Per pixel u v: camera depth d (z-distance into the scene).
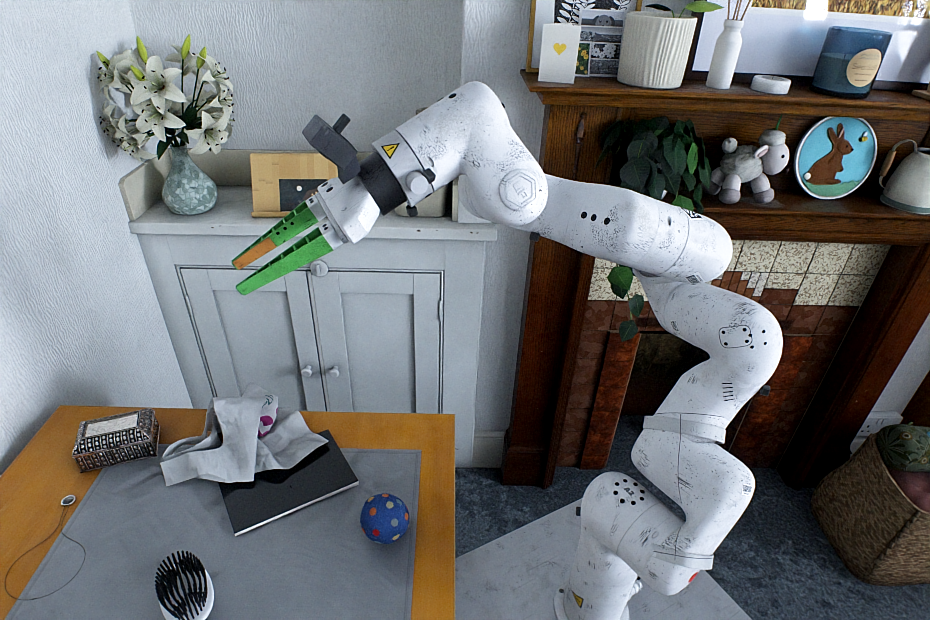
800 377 1.711
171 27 1.371
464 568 0.980
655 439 0.730
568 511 1.087
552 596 0.941
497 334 1.625
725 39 1.055
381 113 1.497
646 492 0.750
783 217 1.303
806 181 1.299
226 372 1.678
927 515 1.418
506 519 1.752
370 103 1.482
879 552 1.516
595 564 0.785
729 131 1.281
